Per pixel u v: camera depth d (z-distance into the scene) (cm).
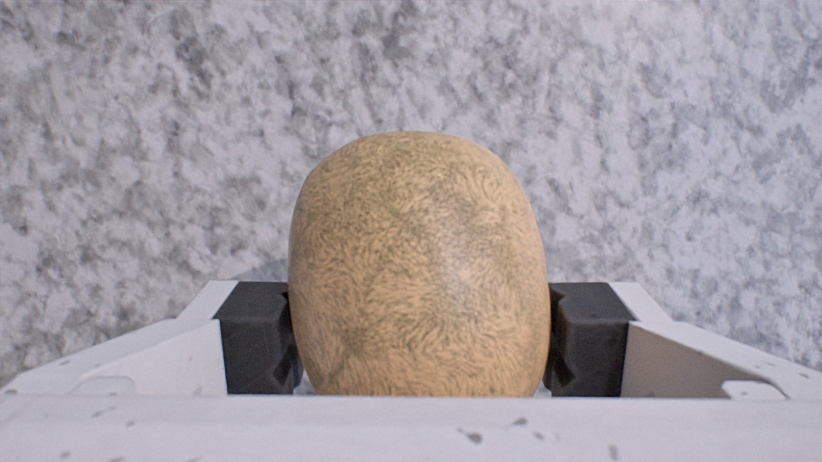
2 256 14.7
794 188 15.9
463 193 7.4
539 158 15.4
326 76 15.0
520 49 15.3
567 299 8.9
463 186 7.5
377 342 7.0
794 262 16.0
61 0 14.5
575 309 8.6
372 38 15.0
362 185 7.4
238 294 9.1
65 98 14.6
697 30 15.5
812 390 6.3
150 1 14.6
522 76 15.3
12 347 14.8
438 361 6.9
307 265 7.7
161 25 14.7
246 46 14.8
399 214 7.1
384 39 15.0
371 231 7.1
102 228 14.8
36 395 5.1
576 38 15.3
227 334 8.4
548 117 15.4
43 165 14.7
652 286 15.8
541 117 15.4
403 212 7.1
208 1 14.7
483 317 7.0
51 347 14.9
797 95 15.8
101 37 14.6
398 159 7.5
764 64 15.7
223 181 15.0
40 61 14.5
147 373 7.3
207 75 14.8
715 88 15.7
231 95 14.9
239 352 8.4
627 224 15.7
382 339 7.0
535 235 8.4
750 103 15.7
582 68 15.4
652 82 15.5
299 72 14.9
